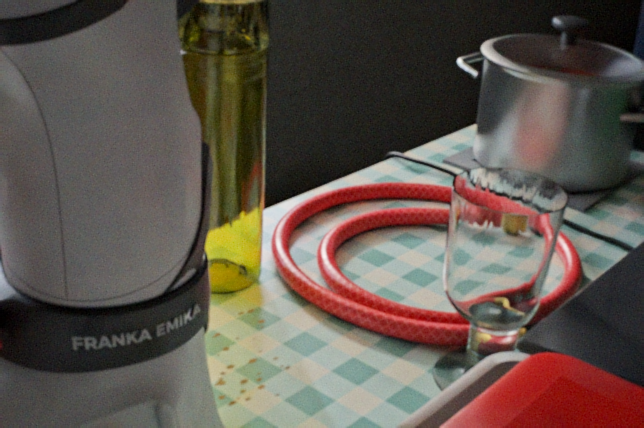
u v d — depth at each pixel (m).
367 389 0.631
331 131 1.702
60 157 0.403
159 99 0.405
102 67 0.366
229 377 0.634
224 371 0.640
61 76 0.361
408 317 0.701
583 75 0.909
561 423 0.429
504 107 0.957
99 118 0.391
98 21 0.332
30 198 0.421
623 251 0.852
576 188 0.956
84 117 0.388
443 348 0.684
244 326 0.696
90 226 0.425
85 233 0.427
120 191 0.421
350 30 1.647
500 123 0.967
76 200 0.417
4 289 0.459
